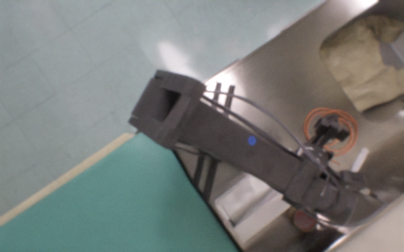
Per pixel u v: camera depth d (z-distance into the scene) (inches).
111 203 23.84
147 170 24.02
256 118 28.21
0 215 57.33
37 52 59.68
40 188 57.93
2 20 59.83
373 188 26.26
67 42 60.04
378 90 33.01
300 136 28.25
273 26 61.87
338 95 28.66
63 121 58.96
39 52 59.69
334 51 34.96
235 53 61.17
